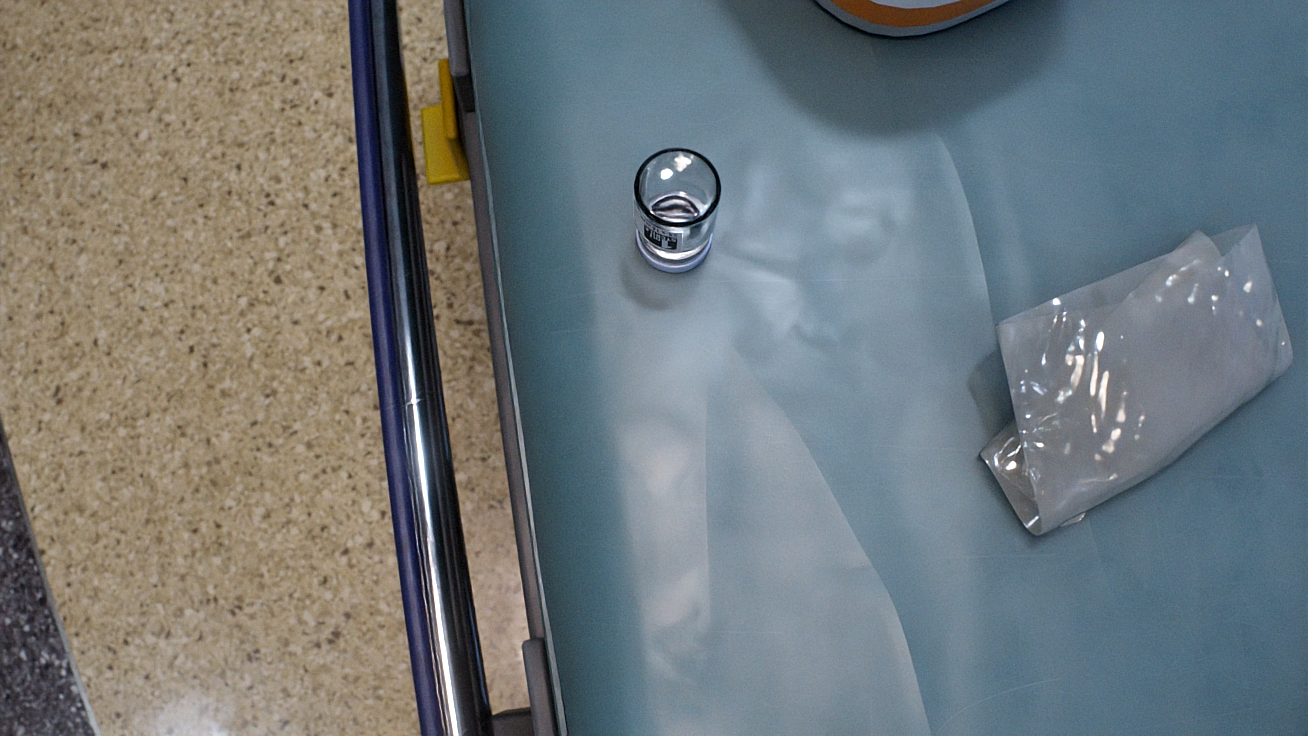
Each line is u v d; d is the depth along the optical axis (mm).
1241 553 398
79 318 1200
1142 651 391
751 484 408
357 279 1203
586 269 426
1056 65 443
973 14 440
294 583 1134
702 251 416
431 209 1218
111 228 1222
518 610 1126
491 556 1138
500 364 568
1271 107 439
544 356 429
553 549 423
